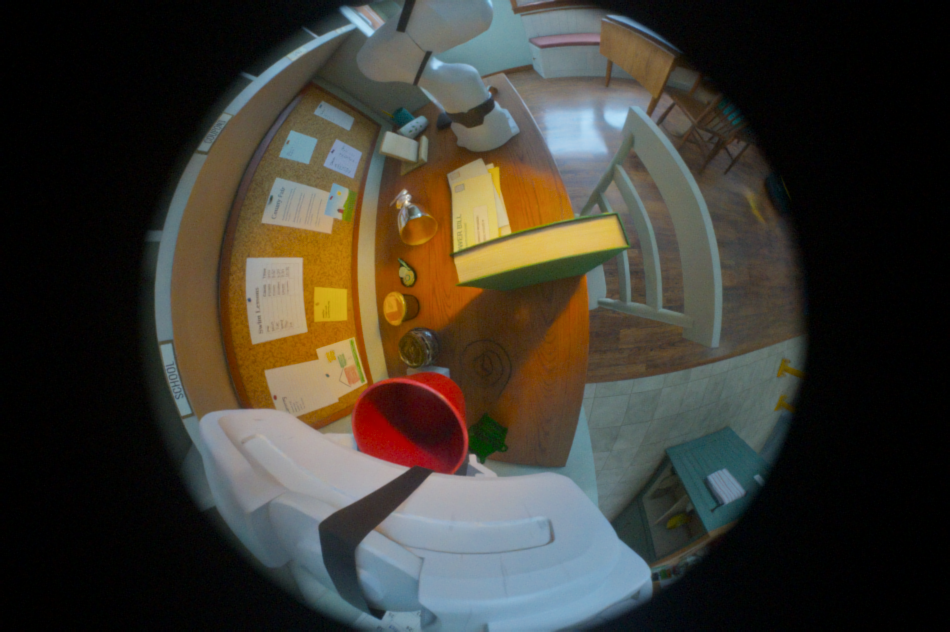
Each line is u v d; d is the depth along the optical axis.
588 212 0.440
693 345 0.542
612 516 0.700
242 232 0.113
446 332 0.422
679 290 0.591
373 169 0.446
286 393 0.216
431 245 0.415
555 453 0.335
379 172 0.477
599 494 0.840
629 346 0.805
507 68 0.573
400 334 0.490
